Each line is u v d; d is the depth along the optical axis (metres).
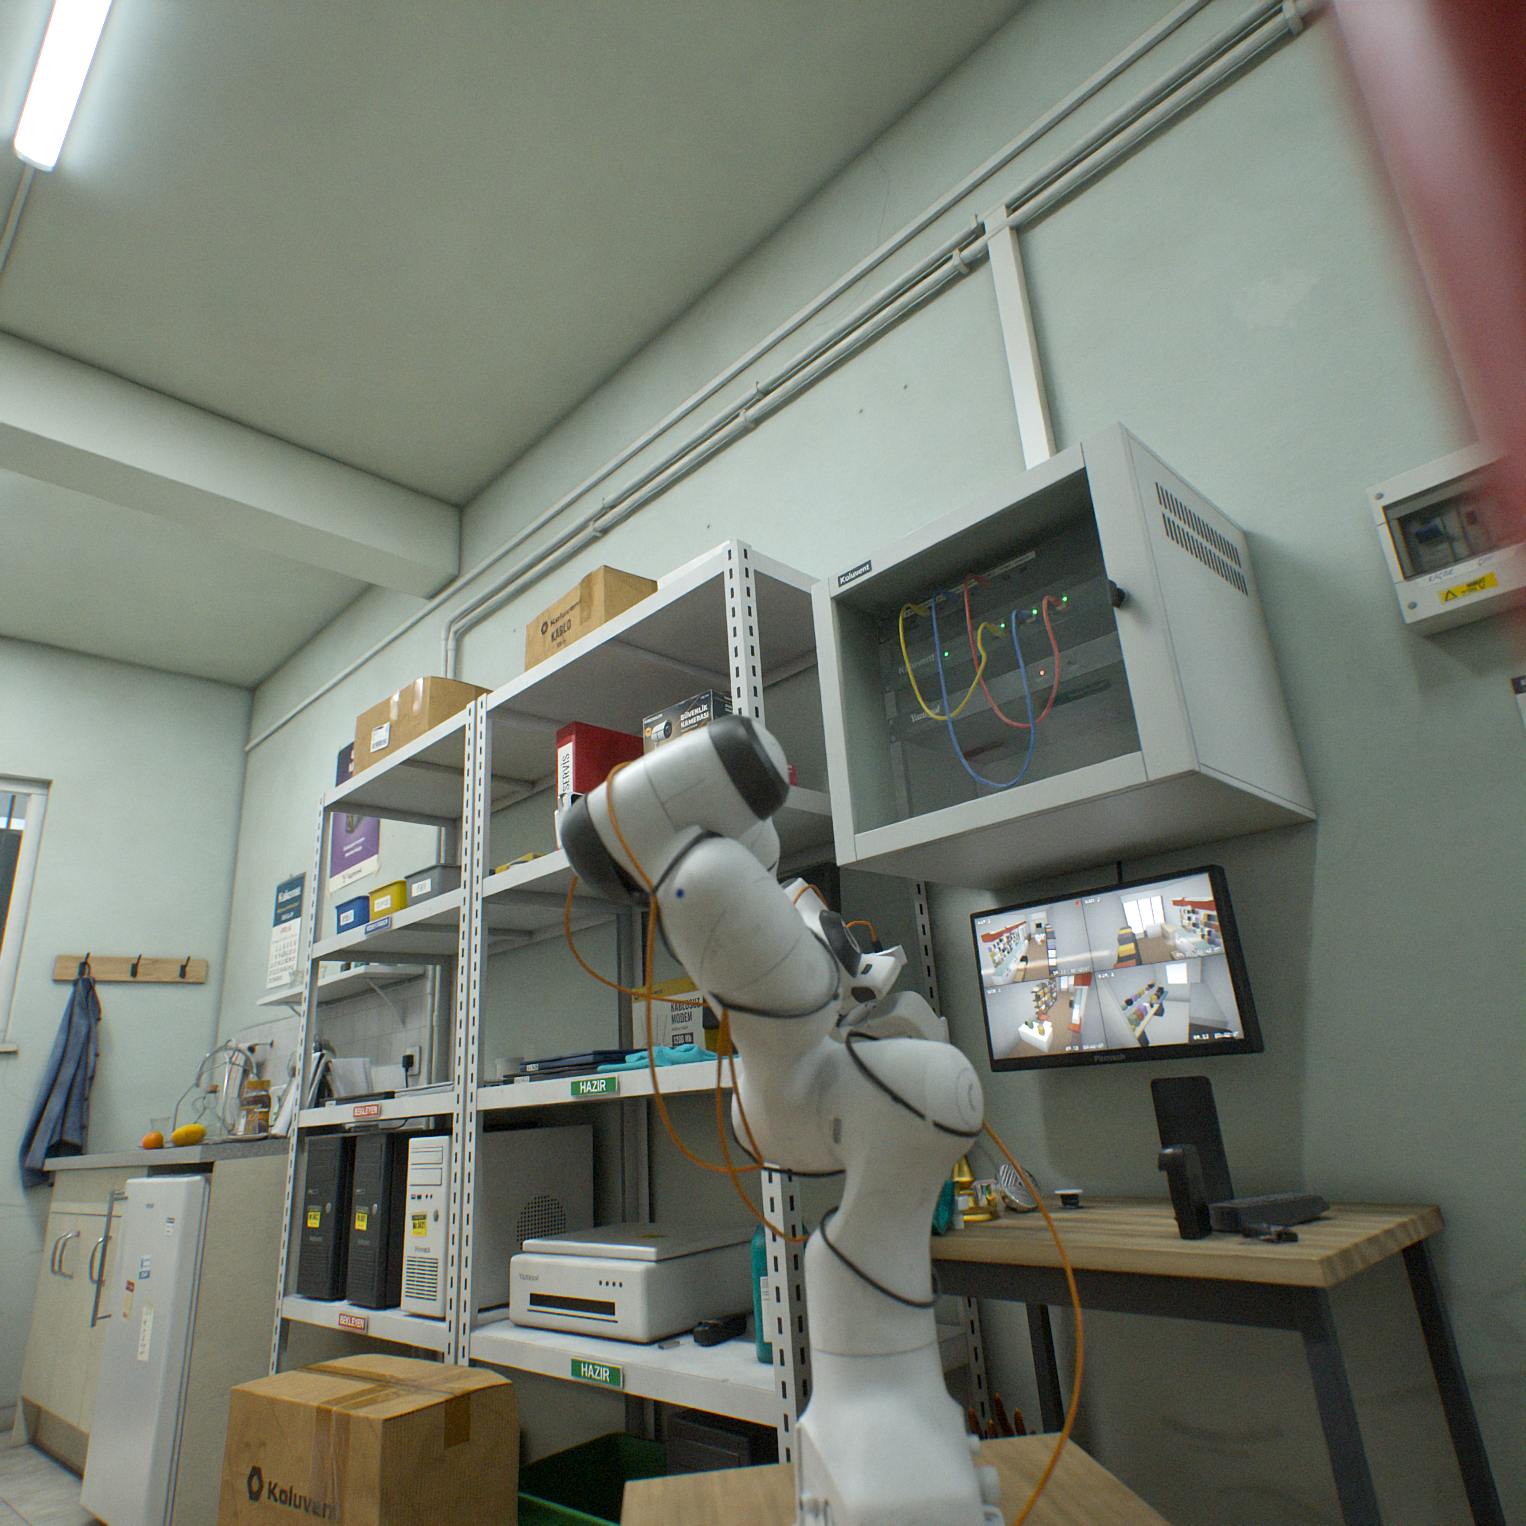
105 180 2.371
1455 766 1.333
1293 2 1.659
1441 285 0.069
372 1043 3.413
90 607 4.203
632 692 2.363
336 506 3.338
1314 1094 1.381
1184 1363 1.439
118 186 2.387
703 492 2.641
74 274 2.615
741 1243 1.902
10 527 3.637
